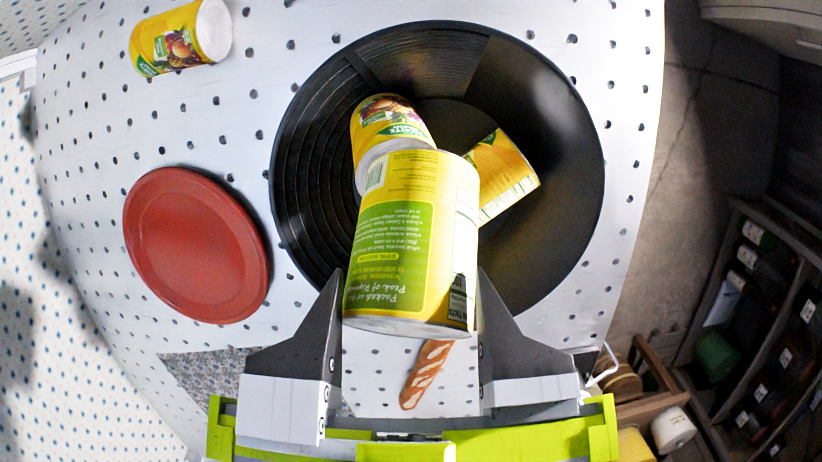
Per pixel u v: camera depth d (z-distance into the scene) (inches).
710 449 46.55
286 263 17.60
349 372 21.65
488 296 6.29
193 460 27.81
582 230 14.12
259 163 15.12
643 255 54.14
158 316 19.48
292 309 19.01
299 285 18.24
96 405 17.60
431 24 10.24
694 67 39.31
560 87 11.41
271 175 12.46
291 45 13.21
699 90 40.91
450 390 22.49
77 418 14.58
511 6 12.30
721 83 39.98
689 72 39.76
